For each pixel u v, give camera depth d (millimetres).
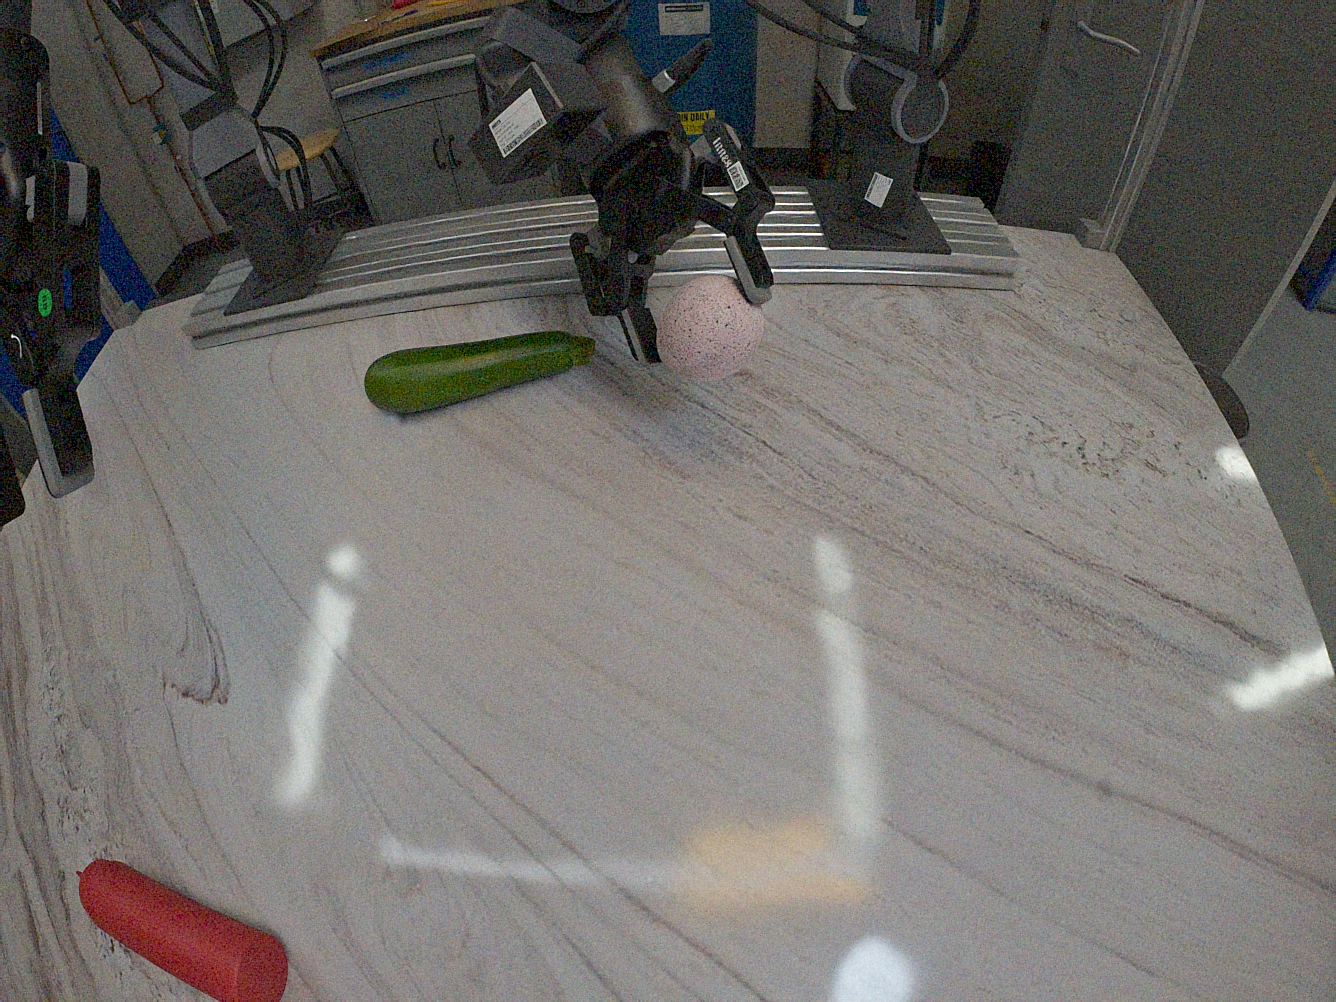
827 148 2258
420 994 235
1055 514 380
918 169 1893
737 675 339
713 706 329
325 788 305
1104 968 203
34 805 266
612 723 327
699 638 354
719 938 254
